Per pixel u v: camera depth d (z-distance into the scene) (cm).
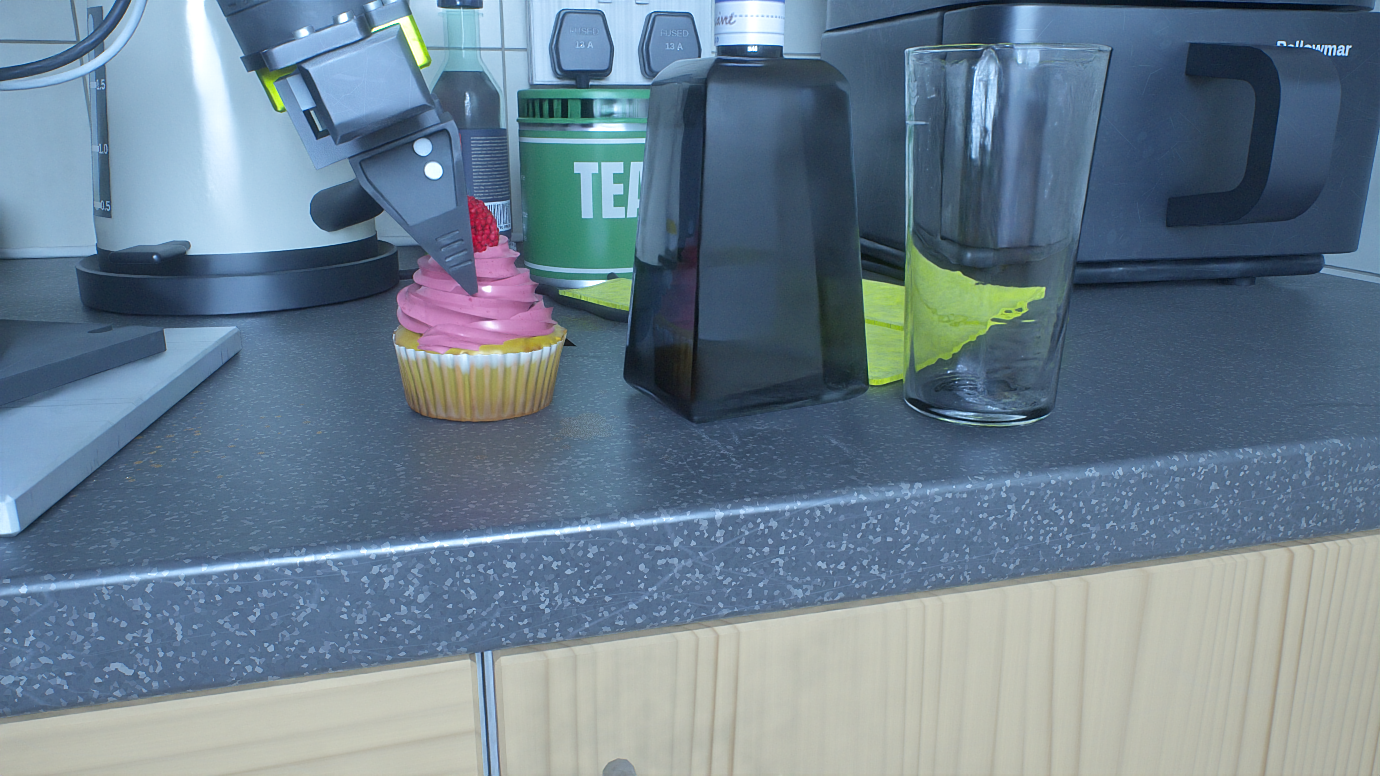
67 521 27.6
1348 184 57.9
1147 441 34.3
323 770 28.1
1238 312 55.9
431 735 28.7
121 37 41.5
